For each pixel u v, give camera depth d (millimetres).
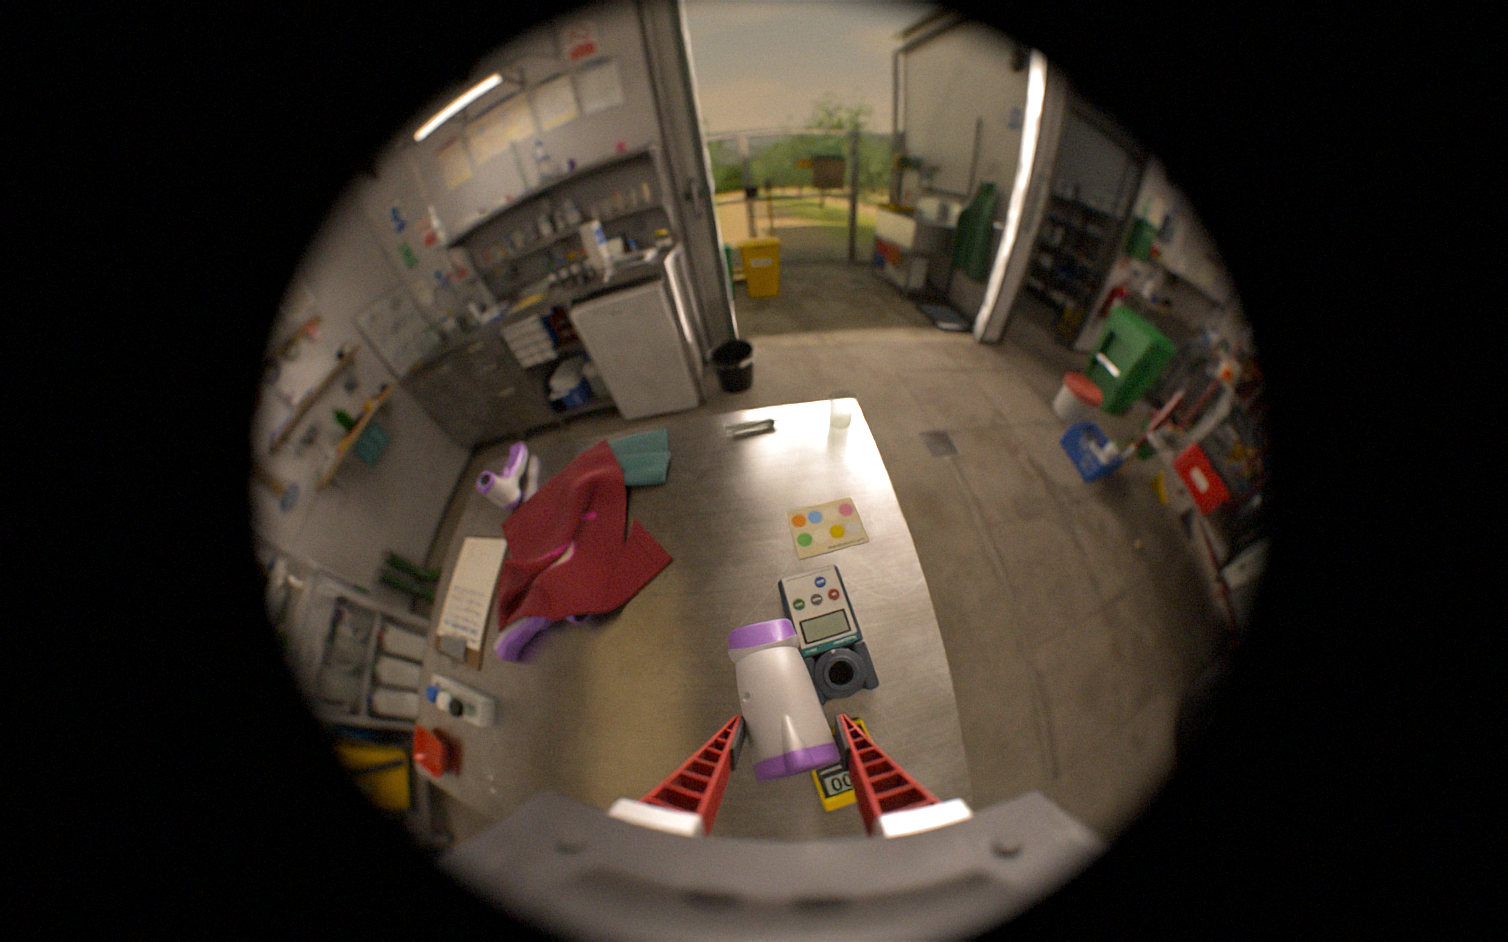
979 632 910
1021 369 1834
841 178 2386
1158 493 1011
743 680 130
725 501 446
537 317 1094
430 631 326
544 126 635
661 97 688
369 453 820
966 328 2148
